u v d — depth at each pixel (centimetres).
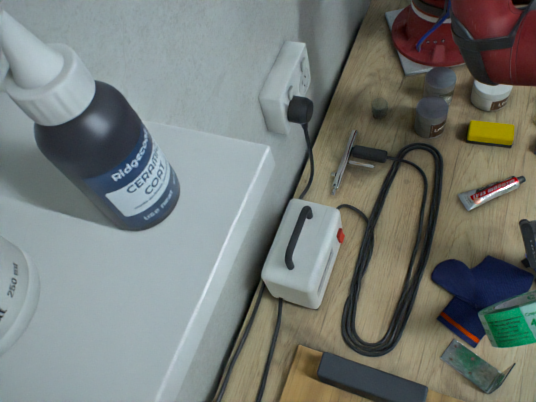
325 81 102.1
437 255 81.2
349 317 78.3
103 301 21.2
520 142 88.9
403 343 75.3
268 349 78.7
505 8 54.1
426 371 72.7
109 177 18.6
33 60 15.1
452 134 92.4
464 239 81.8
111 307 21.0
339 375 67.6
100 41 38.9
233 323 83.1
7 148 27.0
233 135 66.1
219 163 23.8
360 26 119.9
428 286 78.9
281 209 93.8
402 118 96.4
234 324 83.7
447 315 75.9
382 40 107.9
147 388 18.9
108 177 18.6
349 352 76.1
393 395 65.1
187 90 52.7
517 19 54.0
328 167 93.9
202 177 23.5
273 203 88.5
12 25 14.4
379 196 88.1
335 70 107.5
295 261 73.5
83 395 19.3
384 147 93.8
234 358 78.3
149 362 19.4
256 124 72.7
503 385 69.9
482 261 78.3
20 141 27.1
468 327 74.4
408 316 76.7
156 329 20.1
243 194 22.6
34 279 21.5
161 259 21.7
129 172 19.0
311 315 80.1
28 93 15.5
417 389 64.9
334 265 83.7
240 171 23.3
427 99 90.0
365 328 77.5
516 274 76.1
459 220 83.6
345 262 83.6
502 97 89.9
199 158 24.1
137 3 42.0
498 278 76.7
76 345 20.4
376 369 67.2
